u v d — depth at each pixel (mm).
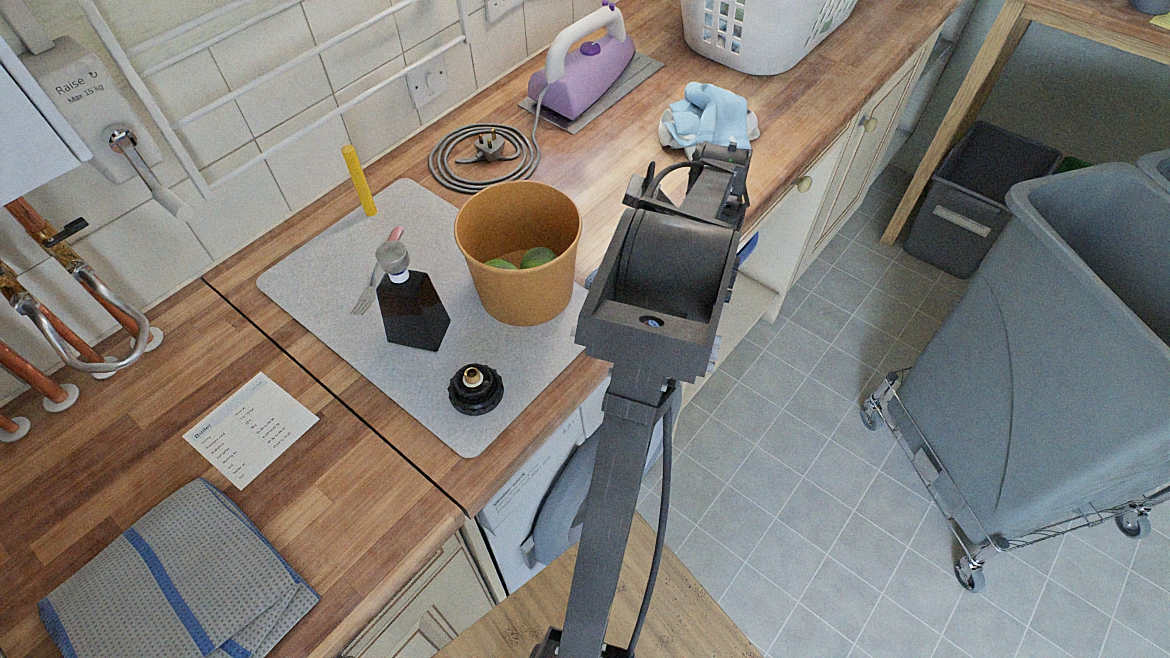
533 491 1101
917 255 2254
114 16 781
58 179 826
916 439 1678
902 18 1470
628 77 1343
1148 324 1257
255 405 911
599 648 509
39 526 814
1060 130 2089
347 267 1053
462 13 1145
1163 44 1458
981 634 1569
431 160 1199
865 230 2345
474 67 1290
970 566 1574
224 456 866
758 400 1947
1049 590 1626
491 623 750
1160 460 1164
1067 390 1187
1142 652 1542
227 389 927
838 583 1641
